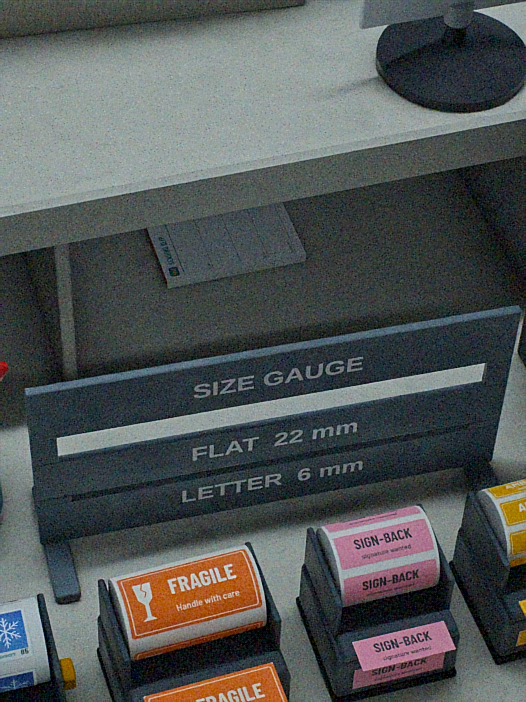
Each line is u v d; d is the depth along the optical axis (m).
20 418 1.198
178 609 0.995
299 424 1.097
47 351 1.240
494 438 1.159
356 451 1.132
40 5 1.163
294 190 1.127
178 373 1.034
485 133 1.142
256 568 1.009
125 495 1.105
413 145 1.130
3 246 1.086
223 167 1.099
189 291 1.283
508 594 1.052
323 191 1.136
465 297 1.288
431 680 1.066
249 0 1.197
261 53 1.174
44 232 1.088
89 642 1.081
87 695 1.056
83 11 1.174
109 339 1.249
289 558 1.128
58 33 1.182
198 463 1.100
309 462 1.128
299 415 1.096
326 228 1.331
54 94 1.139
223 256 1.298
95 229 1.099
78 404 1.032
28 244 1.091
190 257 1.296
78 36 1.180
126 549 1.129
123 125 1.121
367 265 1.306
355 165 1.128
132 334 1.253
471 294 1.290
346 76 1.161
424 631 1.032
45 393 1.018
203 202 1.110
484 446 1.163
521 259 1.289
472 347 1.085
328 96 1.146
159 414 1.057
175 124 1.123
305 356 1.052
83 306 1.270
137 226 1.108
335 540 1.023
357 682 1.044
